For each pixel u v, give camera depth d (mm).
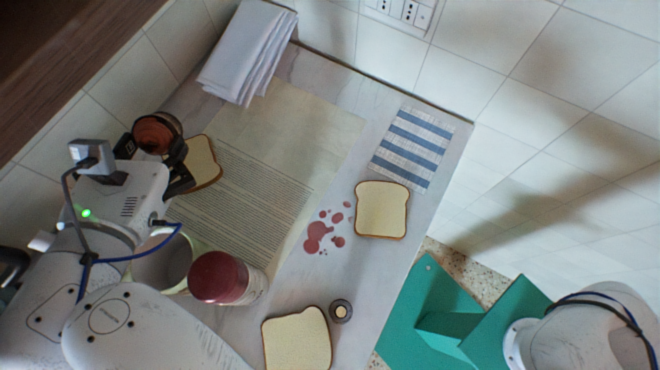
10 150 126
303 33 776
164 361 254
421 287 1465
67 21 126
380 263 627
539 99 606
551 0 459
